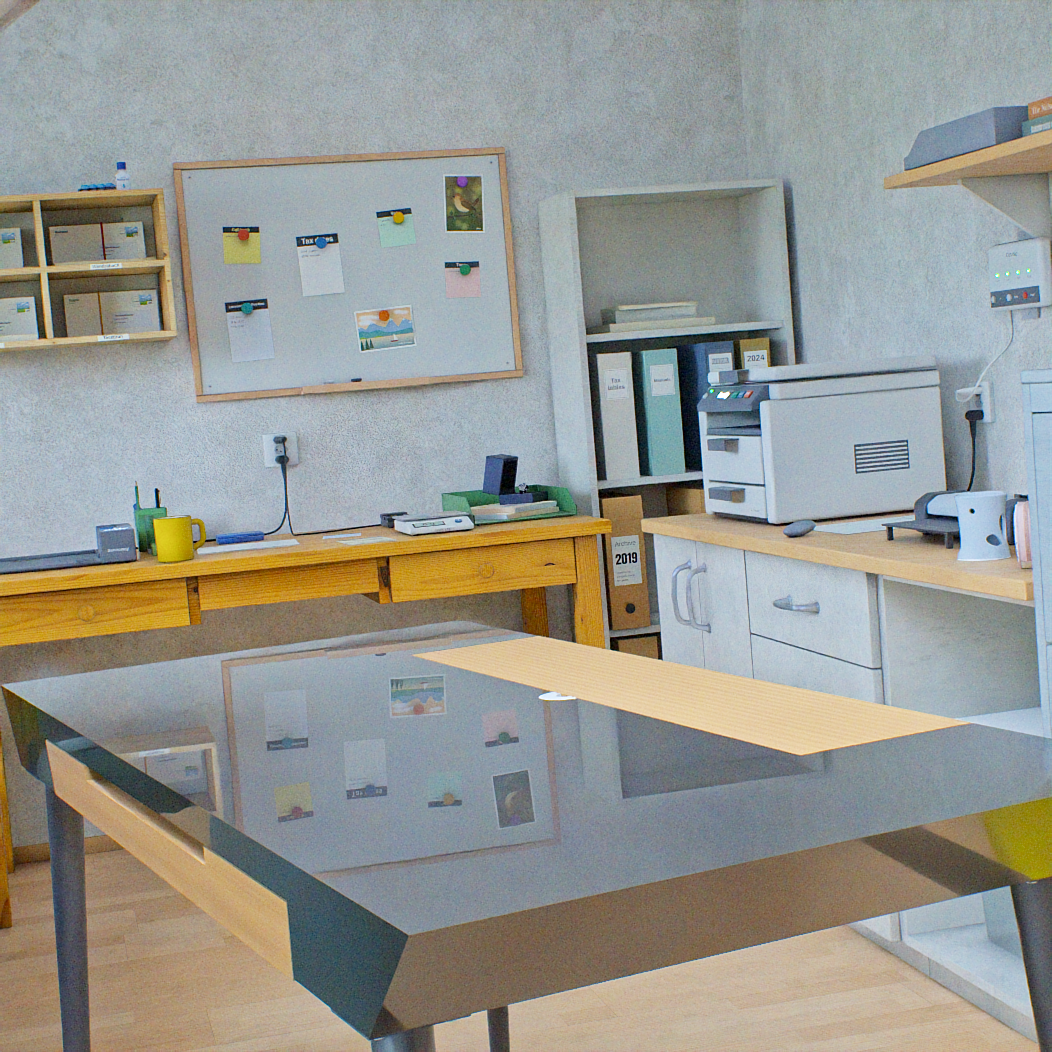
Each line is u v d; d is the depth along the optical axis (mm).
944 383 4020
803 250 4670
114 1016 3366
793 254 4732
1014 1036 2915
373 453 4756
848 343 4468
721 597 3830
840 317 4497
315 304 4685
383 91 4711
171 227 4597
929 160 3418
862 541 3315
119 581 4005
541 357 4854
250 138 4634
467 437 4816
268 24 4630
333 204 4683
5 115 4485
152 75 4566
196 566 4045
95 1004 3444
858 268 4375
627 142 4880
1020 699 3204
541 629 4796
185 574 4040
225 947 3734
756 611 3647
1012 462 3774
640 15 4870
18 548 4548
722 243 4922
